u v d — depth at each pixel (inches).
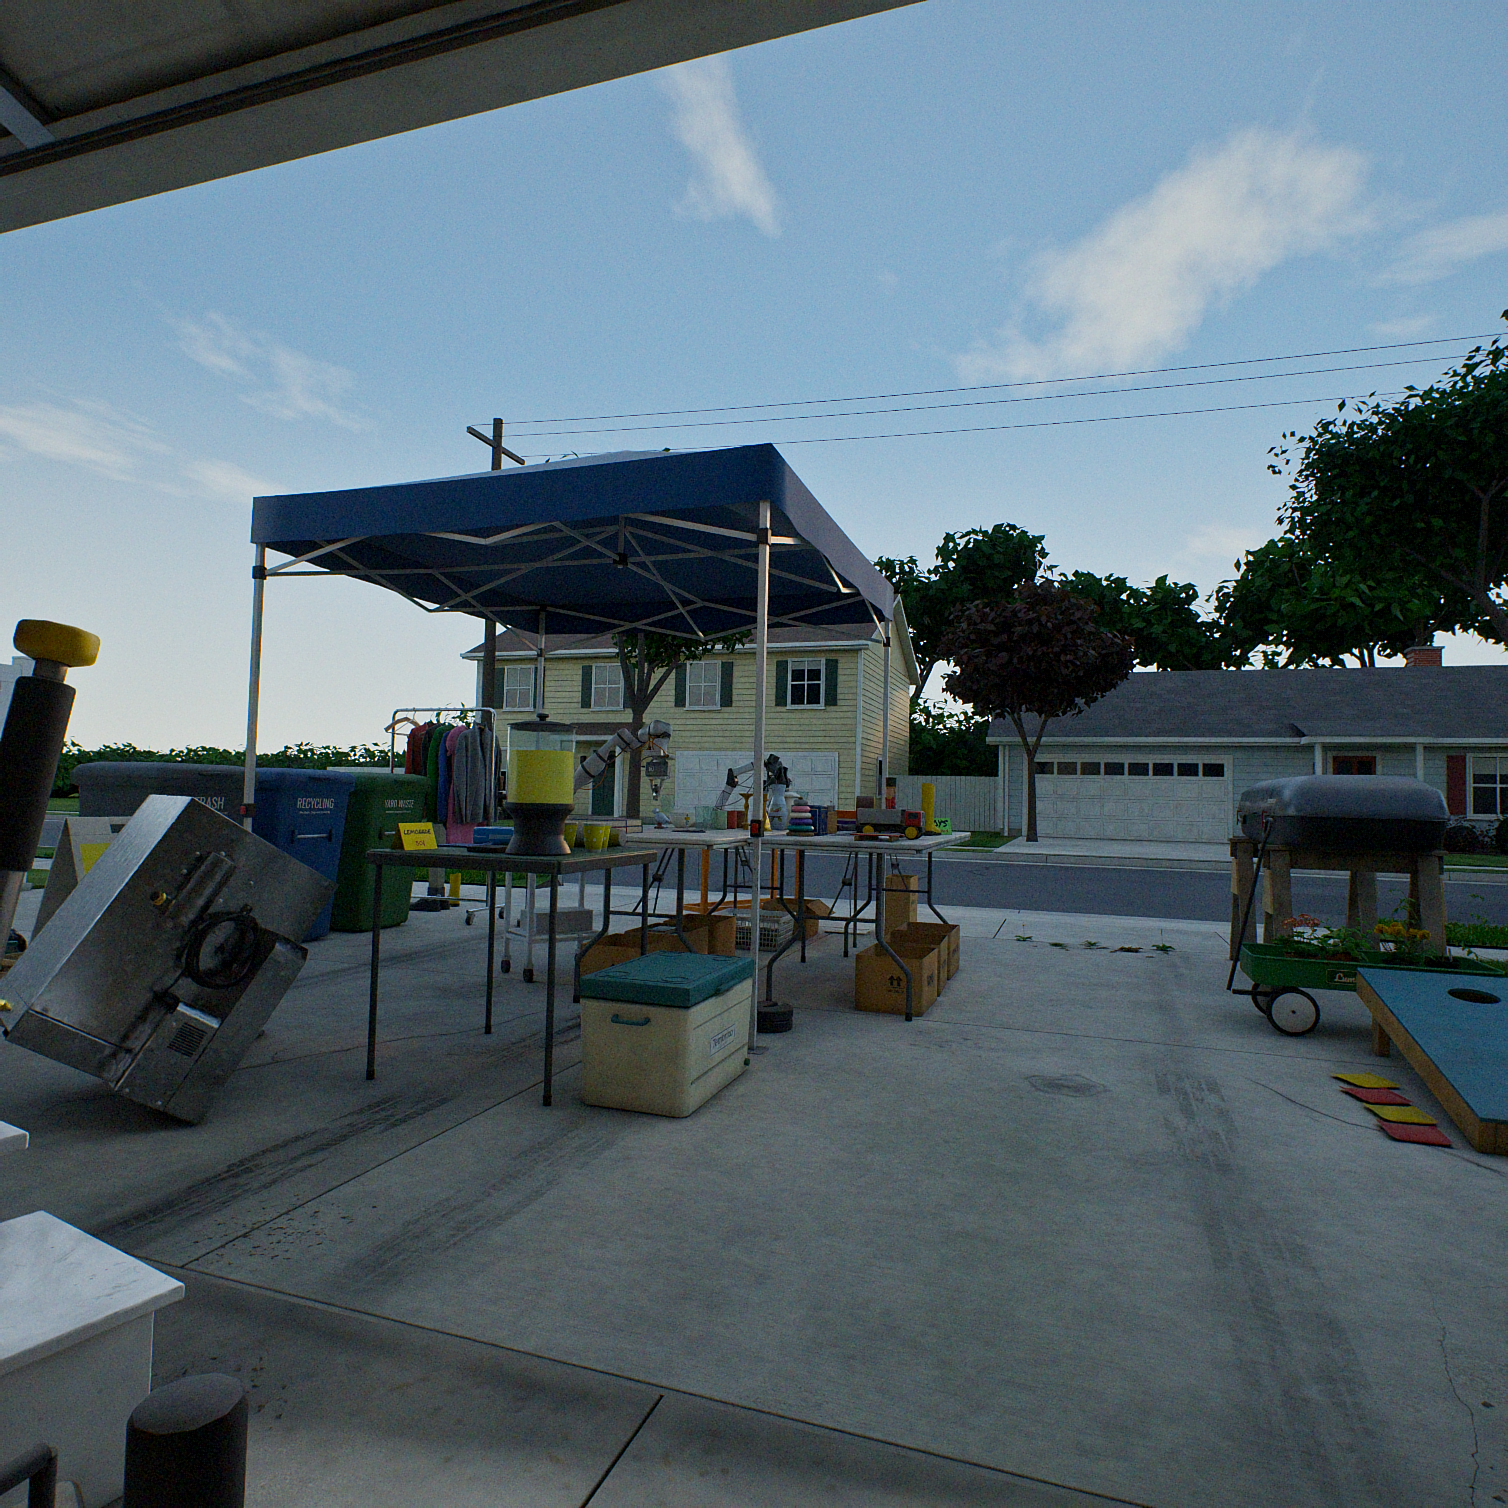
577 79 64.56
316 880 113.45
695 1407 55.96
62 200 79.40
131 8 61.38
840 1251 75.75
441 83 65.22
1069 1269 73.72
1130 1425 55.29
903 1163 94.49
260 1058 125.50
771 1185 88.34
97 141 71.70
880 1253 75.57
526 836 115.22
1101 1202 86.33
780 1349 62.07
